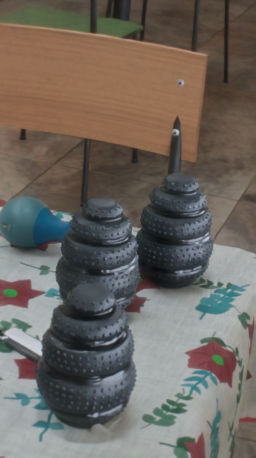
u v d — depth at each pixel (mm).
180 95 1391
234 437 801
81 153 3353
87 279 768
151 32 5049
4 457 626
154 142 1433
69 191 3042
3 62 1448
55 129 1476
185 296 846
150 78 1403
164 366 741
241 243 2806
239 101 4068
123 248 769
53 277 857
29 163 3228
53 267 875
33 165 3215
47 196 2992
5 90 1464
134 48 1398
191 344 771
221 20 5465
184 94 1388
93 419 645
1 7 5308
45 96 1460
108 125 1451
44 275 859
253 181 3255
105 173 3204
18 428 654
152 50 1388
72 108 1458
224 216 2971
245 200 3100
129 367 654
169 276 839
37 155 3300
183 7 5695
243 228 2902
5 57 1445
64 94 1453
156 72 1396
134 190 3095
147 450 644
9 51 1441
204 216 837
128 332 654
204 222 834
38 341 744
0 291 826
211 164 3365
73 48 1425
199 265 843
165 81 1395
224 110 3936
